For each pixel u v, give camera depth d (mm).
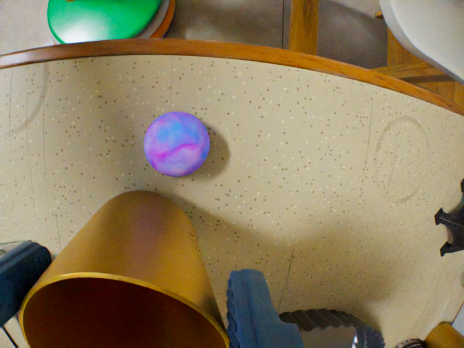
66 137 160
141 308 150
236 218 190
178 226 127
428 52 169
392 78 181
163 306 151
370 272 225
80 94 154
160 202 146
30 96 148
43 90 149
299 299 219
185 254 102
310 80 173
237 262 199
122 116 162
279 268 206
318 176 191
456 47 184
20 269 73
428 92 189
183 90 164
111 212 119
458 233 207
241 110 172
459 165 215
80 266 69
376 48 915
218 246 194
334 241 208
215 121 172
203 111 169
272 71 168
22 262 75
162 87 161
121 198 143
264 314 64
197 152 142
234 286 81
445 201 223
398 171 202
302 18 561
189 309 136
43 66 144
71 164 164
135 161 171
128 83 158
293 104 175
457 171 217
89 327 116
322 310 222
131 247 85
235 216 190
